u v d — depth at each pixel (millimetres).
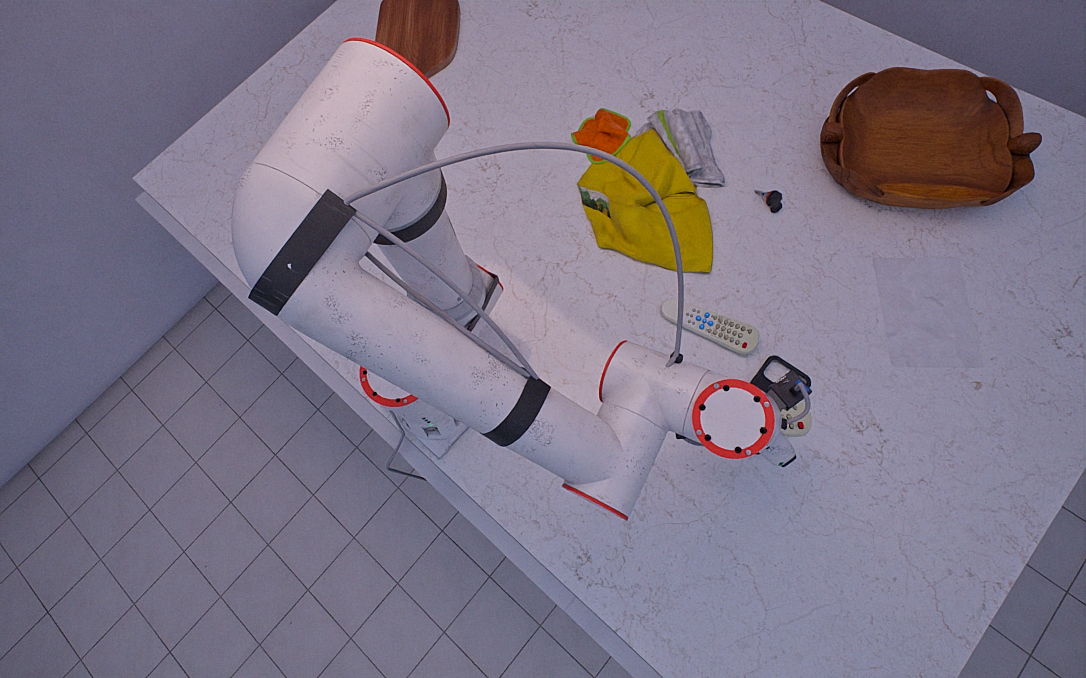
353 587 1694
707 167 1099
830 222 1065
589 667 1554
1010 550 854
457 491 979
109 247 1708
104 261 1722
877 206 1065
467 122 1239
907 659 823
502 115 1235
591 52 1266
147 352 2043
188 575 1760
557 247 1111
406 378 497
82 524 1854
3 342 1642
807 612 856
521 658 1580
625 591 894
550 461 558
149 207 1264
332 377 1076
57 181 1495
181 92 1597
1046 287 979
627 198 1070
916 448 916
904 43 1181
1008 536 861
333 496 1792
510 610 1625
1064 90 1257
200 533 1800
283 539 1764
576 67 1257
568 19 1307
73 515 1868
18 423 1833
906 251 1029
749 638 854
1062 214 1020
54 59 1339
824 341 991
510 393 526
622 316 1048
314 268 446
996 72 1317
